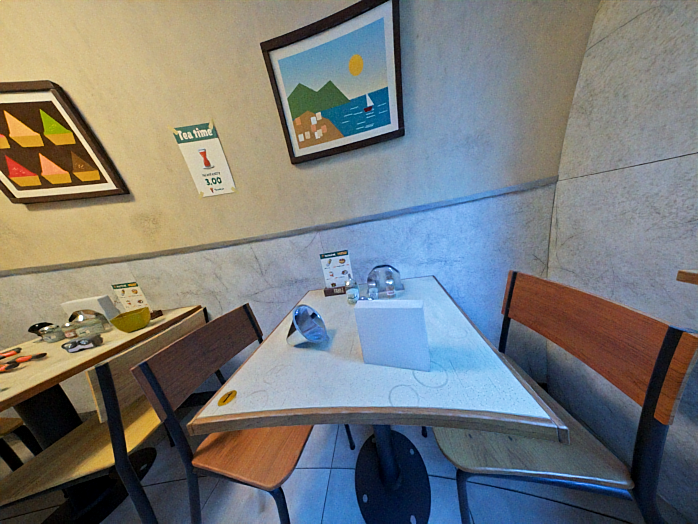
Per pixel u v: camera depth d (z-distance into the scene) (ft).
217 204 3.625
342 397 1.444
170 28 3.061
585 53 2.582
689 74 1.951
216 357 2.779
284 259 3.739
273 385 1.681
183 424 4.636
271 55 2.898
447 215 3.154
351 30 2.716
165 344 2.827
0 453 4.410
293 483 3.211
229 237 3.768
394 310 1.459
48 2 3.220
